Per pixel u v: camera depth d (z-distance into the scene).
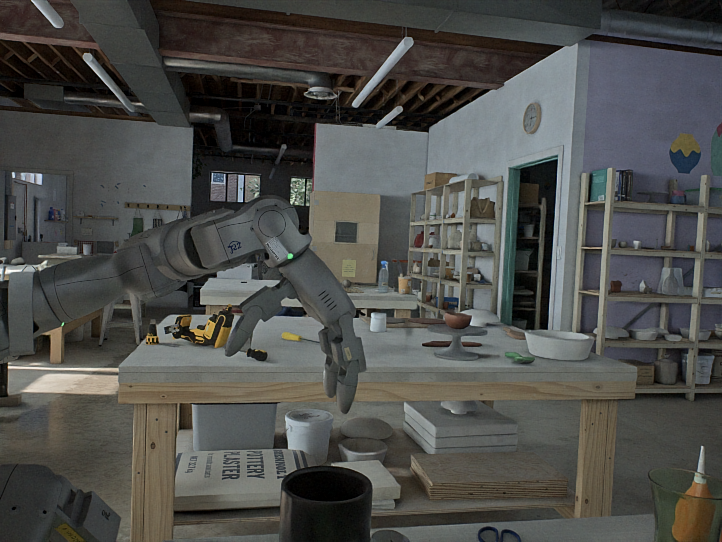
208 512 2.021
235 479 2.050
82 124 9.148
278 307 0.588
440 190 7.564
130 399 1.776
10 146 8.968
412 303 4.770
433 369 1.957
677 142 5.246
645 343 4.796
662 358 5.254
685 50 6.865
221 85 8.503
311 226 8.408
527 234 6.592
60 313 0.630
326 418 2.518
